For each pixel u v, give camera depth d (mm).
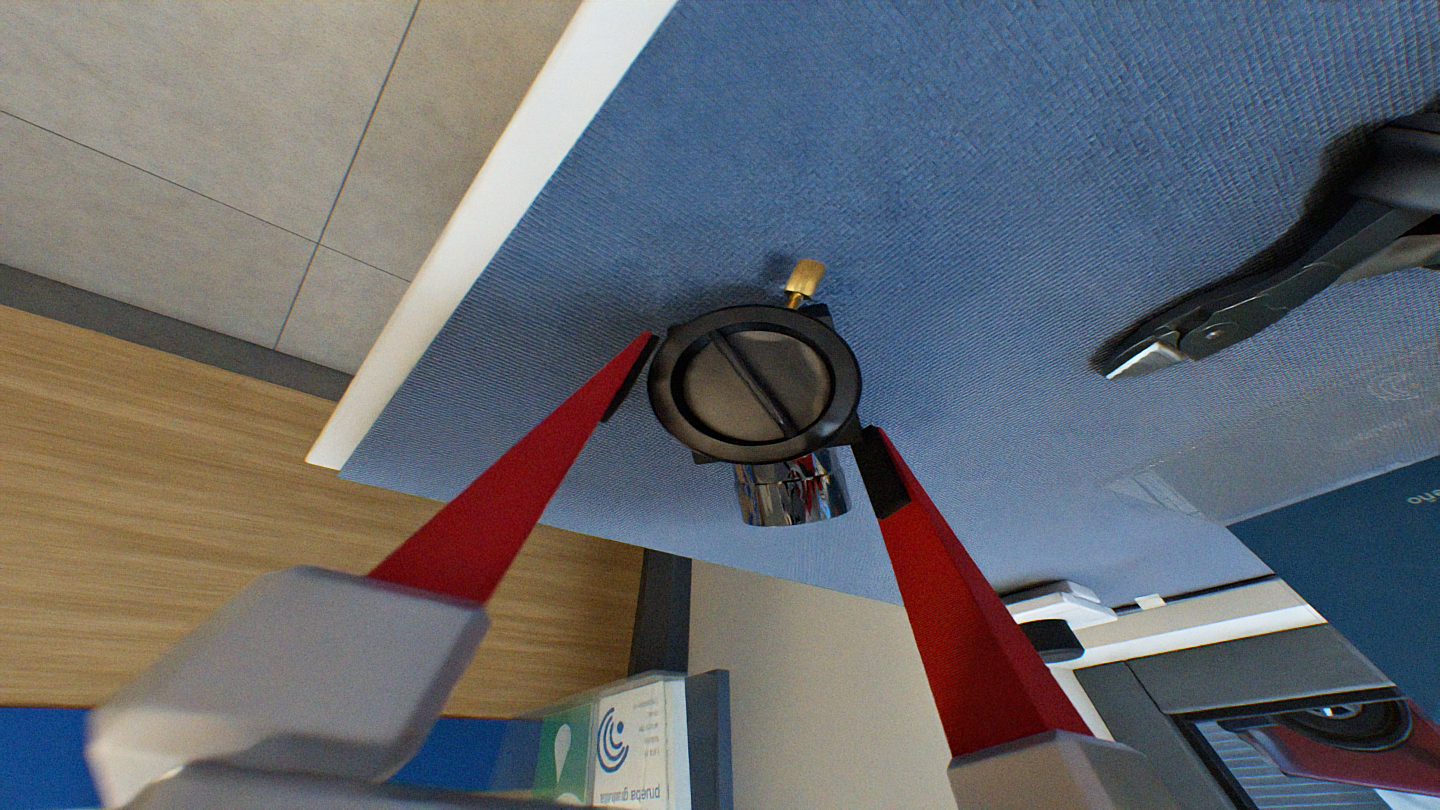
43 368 581
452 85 528
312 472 676
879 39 82
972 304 128
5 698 406
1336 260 110
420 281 117
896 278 120
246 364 752
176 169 577
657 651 499
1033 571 293
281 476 650
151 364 654
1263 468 209
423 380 138
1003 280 123
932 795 410
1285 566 219
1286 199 110
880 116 91
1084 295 128
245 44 490
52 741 403
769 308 87
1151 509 234
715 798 334
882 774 447
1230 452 196
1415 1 82
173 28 477
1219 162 102
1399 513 200
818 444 85
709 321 88
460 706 585
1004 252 116
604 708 424
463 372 136
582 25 81
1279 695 363
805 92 87
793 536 234
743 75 85
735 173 98
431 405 146
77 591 472
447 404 146
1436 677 169
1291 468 210
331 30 486
